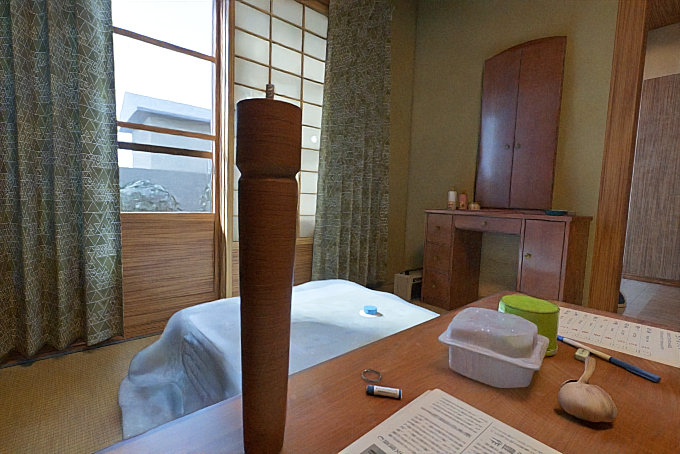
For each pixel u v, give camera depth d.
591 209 1.726
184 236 1.701
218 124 1.754
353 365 0.487
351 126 2.053
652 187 2.870
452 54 2.314
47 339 1.250
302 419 0.364
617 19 1.625
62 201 1.186
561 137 1.821
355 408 0.386
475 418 0.370
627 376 0.483
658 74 3.203
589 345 0.588
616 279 1.655
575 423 0.374
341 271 2.147
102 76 1.257
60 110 1.166
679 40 3.088
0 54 1.097
